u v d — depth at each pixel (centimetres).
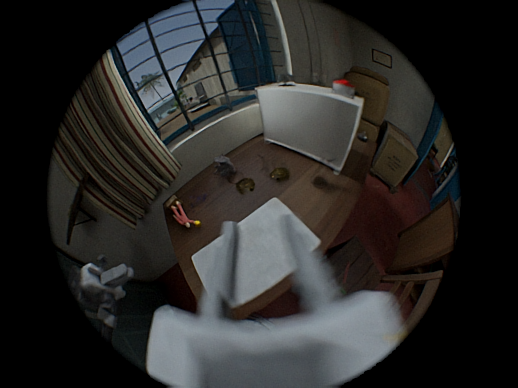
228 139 60.8
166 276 96.6
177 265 99.1
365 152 46.1
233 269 7.1
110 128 13.0
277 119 44.7
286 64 44.7
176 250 37.8
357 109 18.9
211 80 368.0
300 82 57.6
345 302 33.5
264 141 63.6
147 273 72.1
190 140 47.5
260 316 63.5
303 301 69.2
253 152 59.5
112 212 24.1
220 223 41.1
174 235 41.7
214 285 5.2
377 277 32.9
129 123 18.8
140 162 28.7
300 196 40.7
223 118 50.9
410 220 61.8
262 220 38.4
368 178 115.6
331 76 65.1
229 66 248.9
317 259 5.7
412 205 68.0
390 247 63.5
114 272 7.9
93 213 21.1
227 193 47.9
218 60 241.9
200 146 53.0
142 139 26.1
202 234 39.9
